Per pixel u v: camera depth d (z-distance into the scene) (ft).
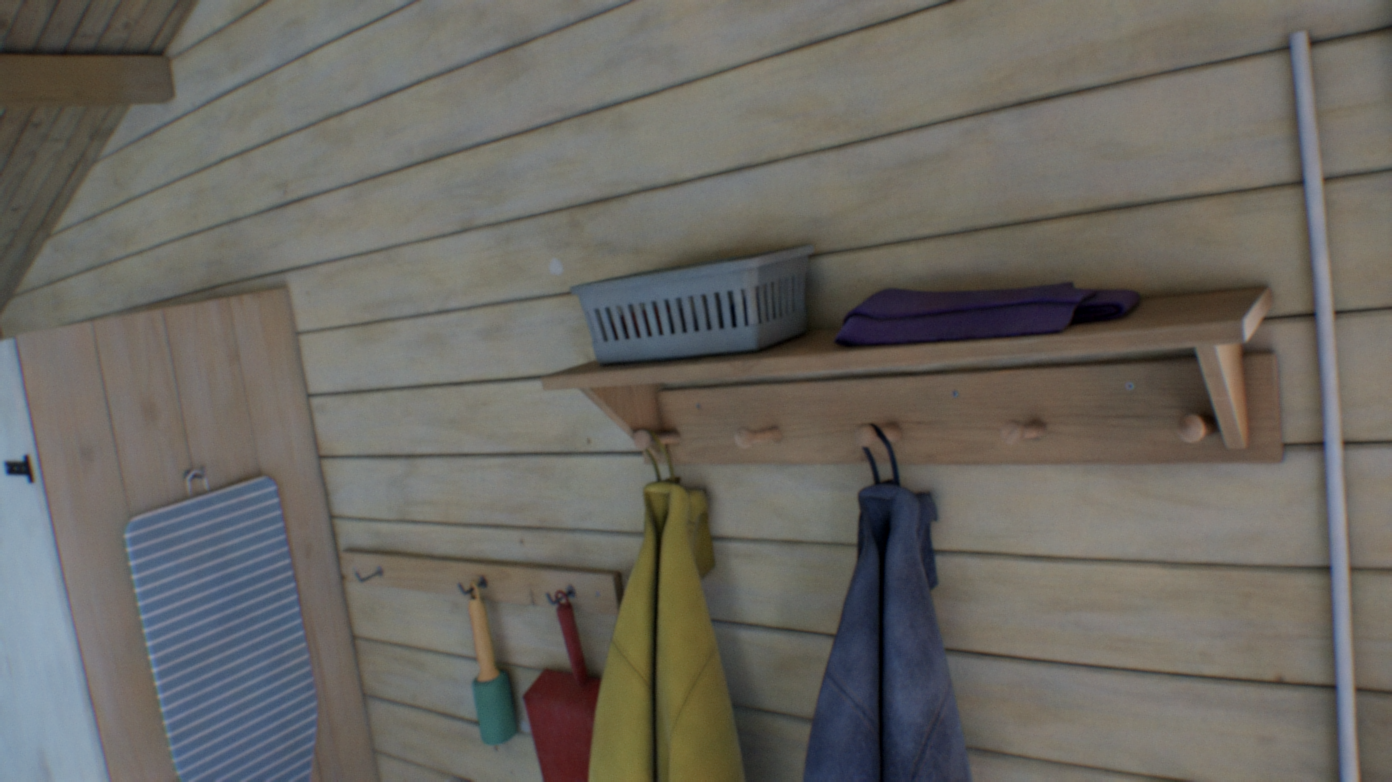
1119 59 3.288
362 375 6.165
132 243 7.805
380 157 5.709
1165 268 3.310
